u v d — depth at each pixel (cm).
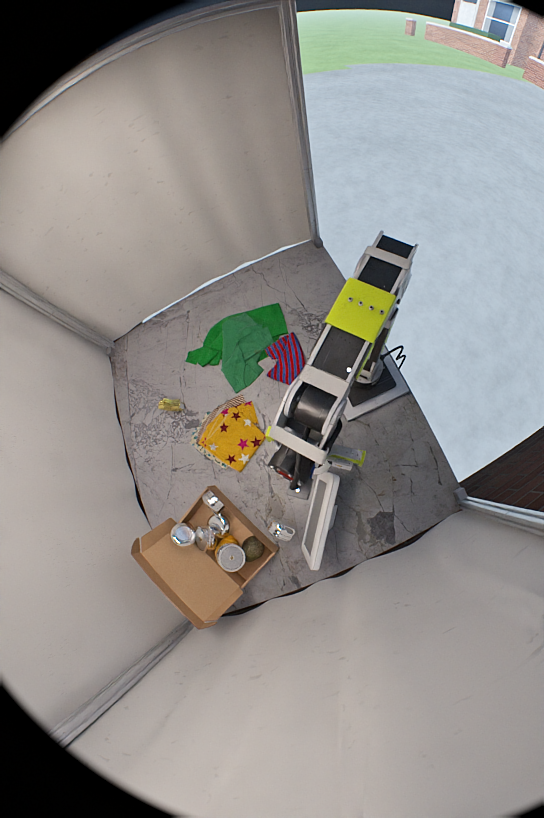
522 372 159.8
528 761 7.3
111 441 70.5
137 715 21.9
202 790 9.5
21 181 21.3
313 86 268.5
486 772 8.1
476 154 215.8
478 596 33.5
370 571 61.4
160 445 76.7
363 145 213.4
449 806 6.1
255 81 32.9
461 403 155.7
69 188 31.5
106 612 39.7
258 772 12.5
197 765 13.1
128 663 35.4
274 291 87.3
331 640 38.7
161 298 82.3
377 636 34.0
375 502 73.6
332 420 32.8
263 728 19.6
